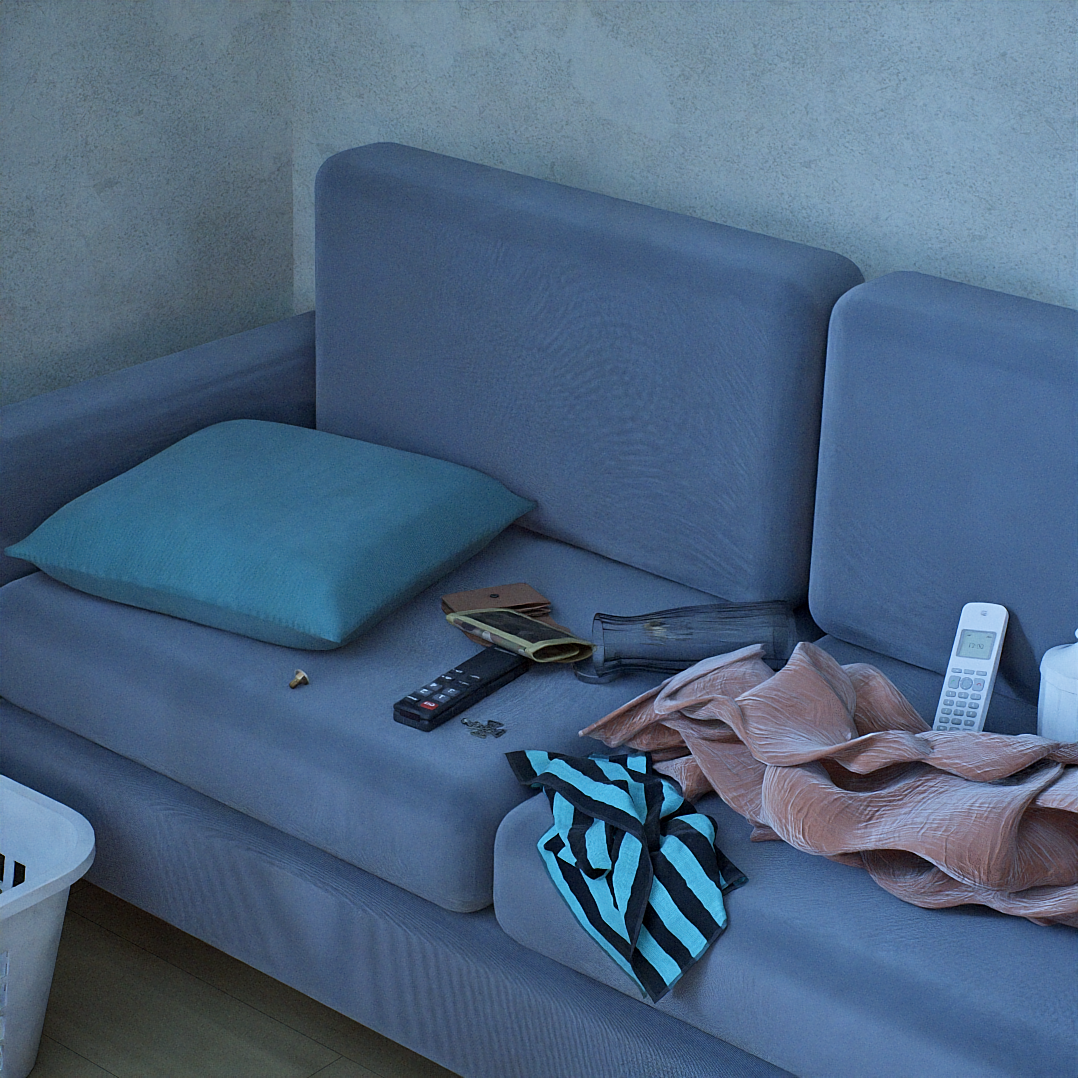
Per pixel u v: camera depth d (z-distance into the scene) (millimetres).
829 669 2405
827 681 2382
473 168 3014
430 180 2976
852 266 2726
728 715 2349
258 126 3506
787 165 3034
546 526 2979
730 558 2803
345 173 3041
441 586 2881
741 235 2784
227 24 3410
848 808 2275
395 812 2493
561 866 2368
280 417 3186
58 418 2949
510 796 2479
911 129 2910
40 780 2880
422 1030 2569
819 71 2968
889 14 2886
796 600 2804
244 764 2625
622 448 2862
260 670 2671
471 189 2940
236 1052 2797
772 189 3058
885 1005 2164
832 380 2651
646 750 2459
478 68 3304
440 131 3378
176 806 2737
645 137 3160
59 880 2608
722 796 2374
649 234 2788
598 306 2826
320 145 3530
